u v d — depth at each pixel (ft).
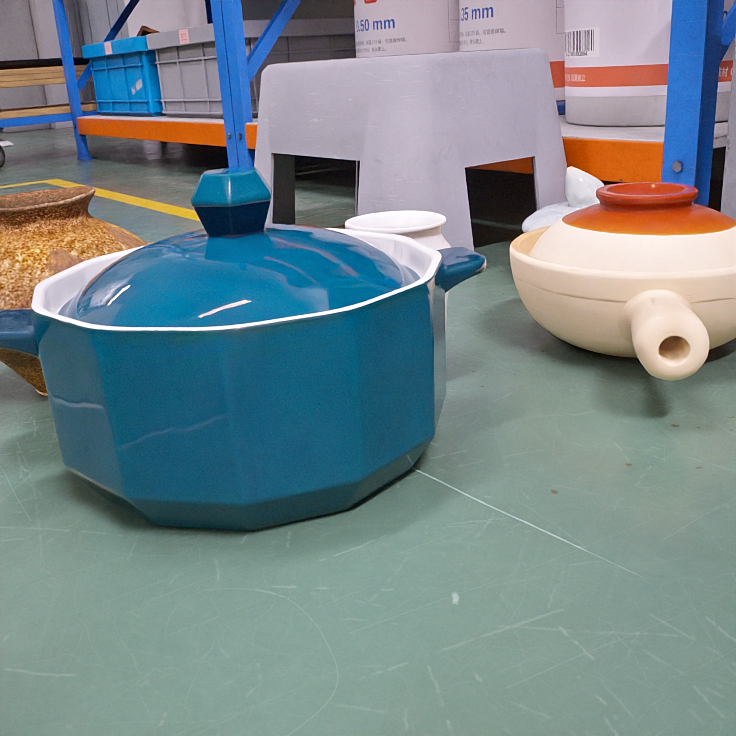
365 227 1.958
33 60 7.684
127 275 1.357
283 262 1.329
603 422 1.641
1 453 1.671
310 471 1.265
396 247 1.676
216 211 1.396
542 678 0.980
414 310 1.314
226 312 1.237
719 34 2.641
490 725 0.915
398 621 1.097
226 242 1.397
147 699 0.985
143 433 1.233
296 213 4.180
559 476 1.444
